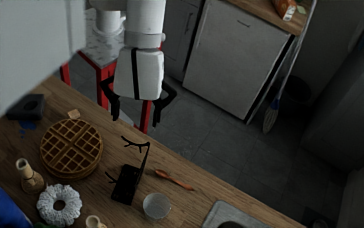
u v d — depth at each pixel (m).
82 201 0.675
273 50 1.638
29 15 0.161
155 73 0.567
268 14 1.493
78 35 0.223
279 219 0.742
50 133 0.735
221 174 1.847
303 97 2.255
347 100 1.604
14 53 0.166
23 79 0.186
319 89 2.277
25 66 0.182
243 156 1.972
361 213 1.524
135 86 0.576
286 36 1.537
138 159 0.786
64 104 0.853
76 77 2.139
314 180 1.945
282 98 2.176
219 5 1.632
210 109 2.193
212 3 1.647
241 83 1.919
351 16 1.759
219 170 1.864
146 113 1.504
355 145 1.771
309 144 2.065
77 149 0.728
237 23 1.650
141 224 0.670
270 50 1.649
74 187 0.693
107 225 0.650
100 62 0.974
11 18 0.149
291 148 2.099
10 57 0.164
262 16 1.517
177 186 0.756
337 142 1.843
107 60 0.987
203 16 1.737
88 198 0.684
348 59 1.875
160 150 0.819
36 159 0.717
